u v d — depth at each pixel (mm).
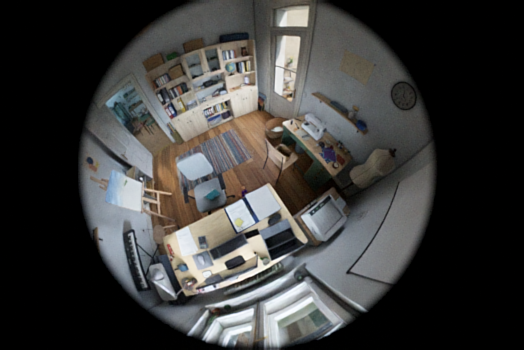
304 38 977
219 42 1480
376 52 407
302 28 857
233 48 1713
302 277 707
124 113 3382
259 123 2966
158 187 2158
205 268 884
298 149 2342
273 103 2762
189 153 2582
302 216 1164
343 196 1914
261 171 2272
